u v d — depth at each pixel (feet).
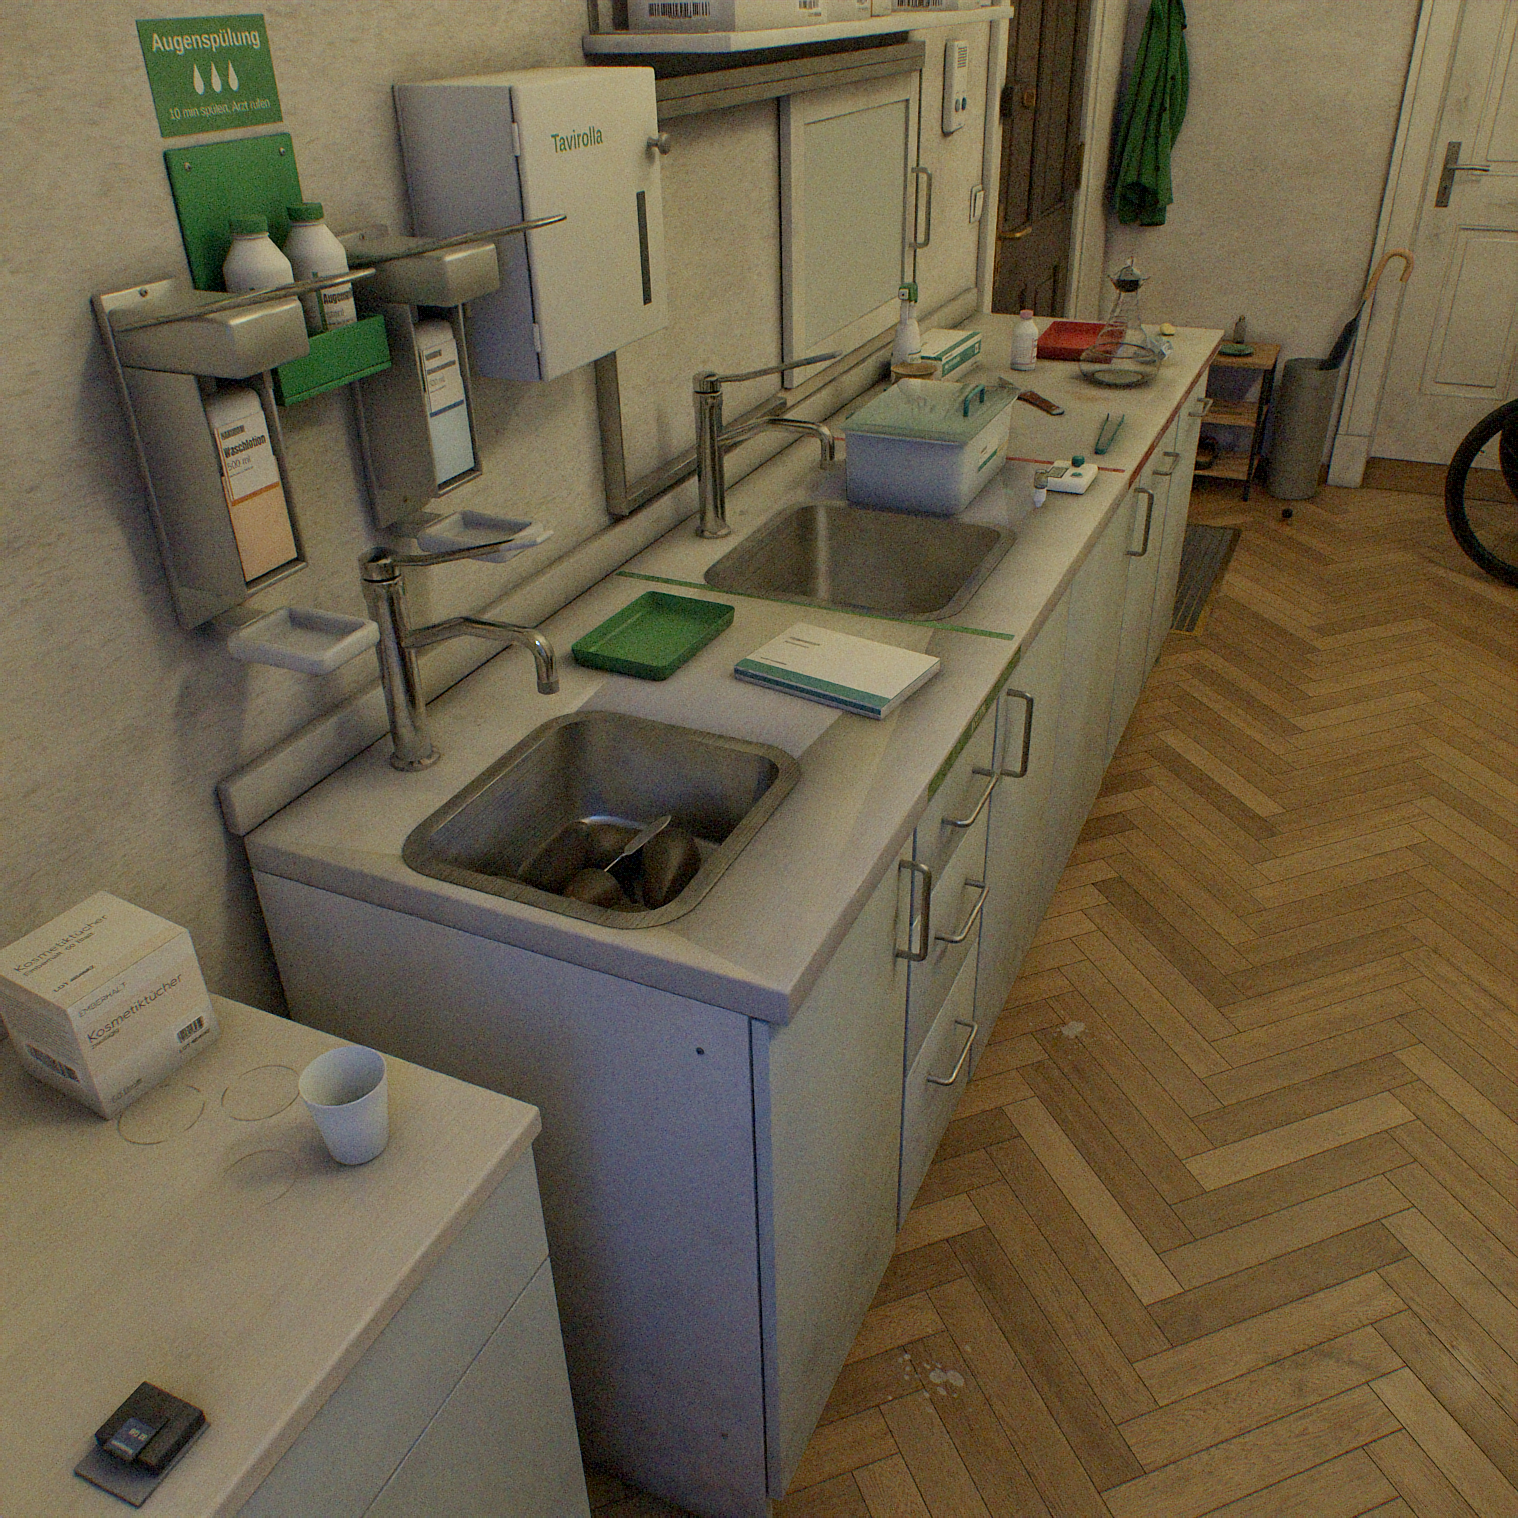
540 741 4.990
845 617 5.897
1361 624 12.516
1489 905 8.748
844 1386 5.876
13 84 3.315
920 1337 6.079
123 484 3.851
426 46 4.636
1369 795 9.942
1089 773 8.814
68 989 3.408
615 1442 5.389
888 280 9.136
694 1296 4.642
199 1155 3.427
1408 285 15.627
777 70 6.877
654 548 6.671
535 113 4.447
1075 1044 7.716
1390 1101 7.264
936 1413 5.754
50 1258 3.156
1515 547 14.068
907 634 5.729
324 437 4.560
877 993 4.884
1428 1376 5.840
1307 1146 7.003
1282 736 10.734
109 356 3.710
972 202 10.647
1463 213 15.055
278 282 3.934
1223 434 16.201
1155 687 11.519
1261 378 15.712
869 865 4.251
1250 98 14.400
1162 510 9.608
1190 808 9.849
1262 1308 6.162
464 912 4.165
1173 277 15.594
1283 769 10.294
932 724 5.038
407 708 4.723
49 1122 3.540
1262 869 9.162
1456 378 15.890
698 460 6.608
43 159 3.428
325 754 4.777
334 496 4.662
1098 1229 6.576
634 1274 4.737
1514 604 12.824
